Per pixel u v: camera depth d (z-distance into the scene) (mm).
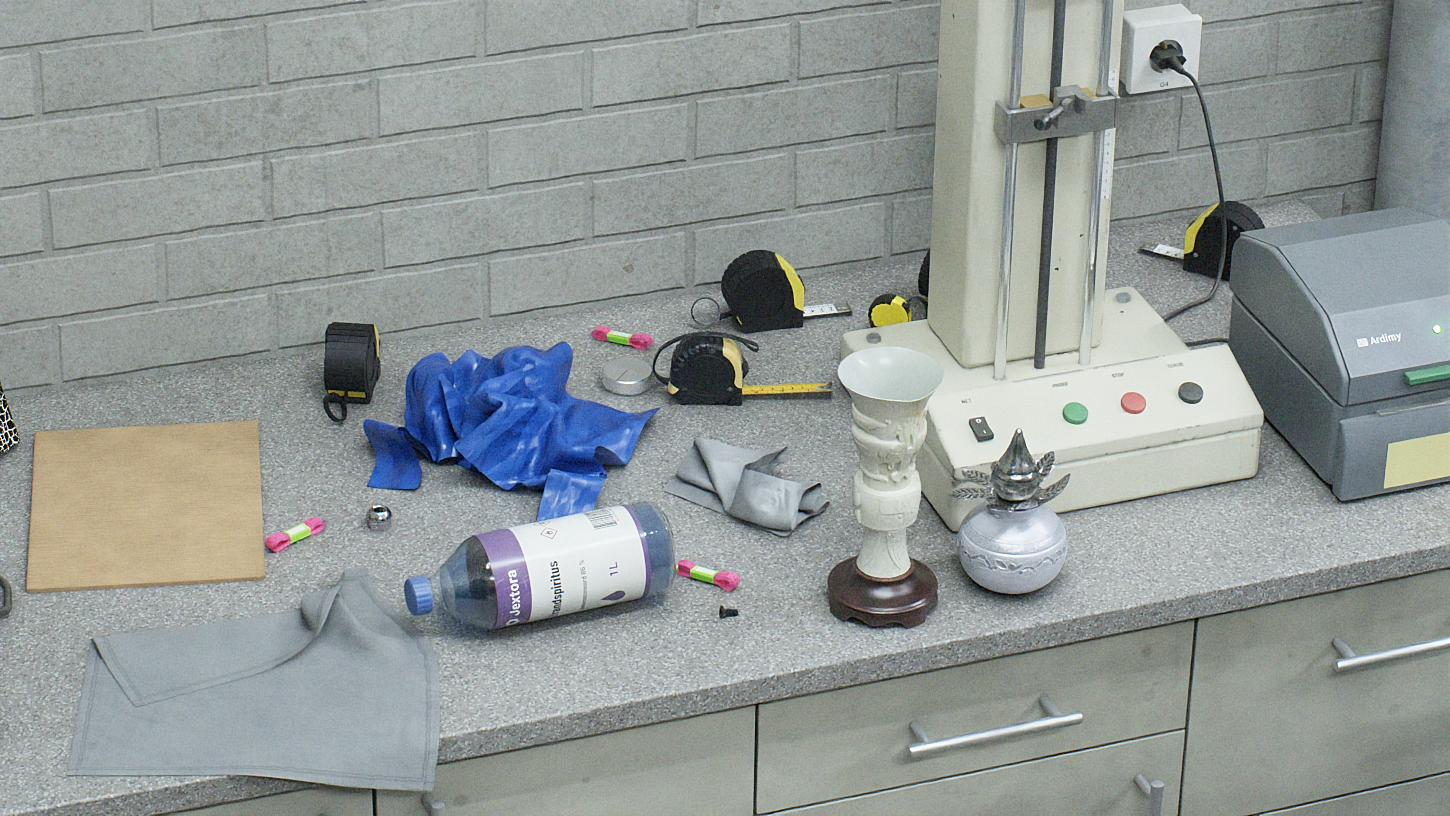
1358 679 3570
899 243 3993
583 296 3883
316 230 3742
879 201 3962
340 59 3674
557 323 3855
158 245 3687
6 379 3689
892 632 3358
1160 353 3707
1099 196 3605
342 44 3668
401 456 3579
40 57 3562
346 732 3195
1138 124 4038
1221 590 3436
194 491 3535
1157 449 3550
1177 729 3519
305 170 3710
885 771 3411
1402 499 3579
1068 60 3559
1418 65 4010
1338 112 4125
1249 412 3575
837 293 3926
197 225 3693
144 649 3294
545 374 3638
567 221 3839
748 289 3823
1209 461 3577
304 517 3507
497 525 3503
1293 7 4046
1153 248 4020
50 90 3579
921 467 3558
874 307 3836
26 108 3578
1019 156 3584
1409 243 3662
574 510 3515
